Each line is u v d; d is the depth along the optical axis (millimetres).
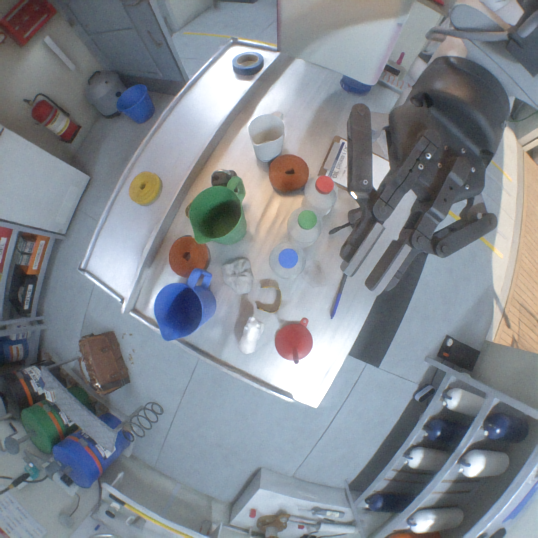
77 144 1508
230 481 1434
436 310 1494
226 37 1595
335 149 622
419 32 1000
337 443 1453
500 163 1551
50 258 1503
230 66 682
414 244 132
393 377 1475
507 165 1552
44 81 786
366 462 1444
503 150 1559
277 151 581
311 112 642
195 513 1169
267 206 629
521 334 1484
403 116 115
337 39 365
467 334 1486
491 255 1512
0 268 918
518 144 1567
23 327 1196
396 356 1481
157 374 1472
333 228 627
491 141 93
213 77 680
